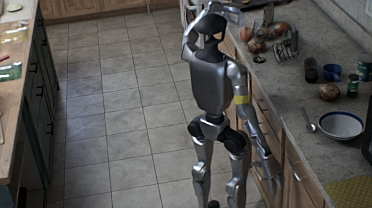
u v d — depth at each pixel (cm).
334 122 216.4
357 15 272.9
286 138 232.0
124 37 515.7
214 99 239.0
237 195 266.6
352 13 278.2
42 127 328.9
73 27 547.3
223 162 342.4
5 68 280.0
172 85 430.3
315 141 209.8
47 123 351.1
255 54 275.3
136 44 500.2
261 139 224.3
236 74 224.6
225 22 226.3
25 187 316.9
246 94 224.6
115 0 542.9
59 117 405.4
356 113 223.1
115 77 450.1
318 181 190.7
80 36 527.0
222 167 338.3
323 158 200.6
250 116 223.1
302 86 244.9
